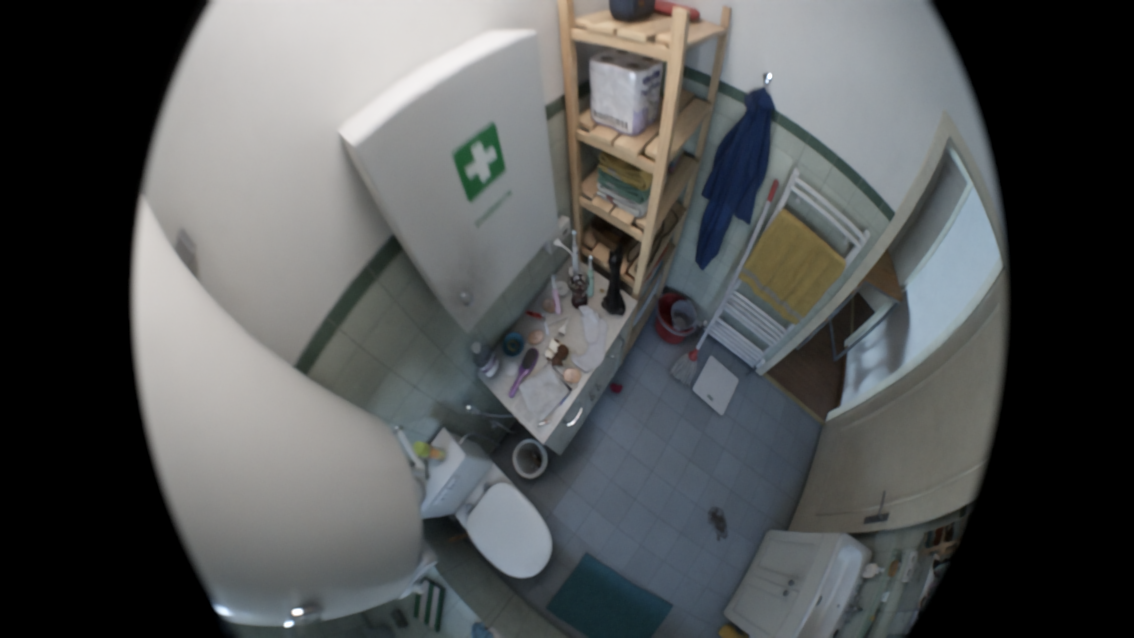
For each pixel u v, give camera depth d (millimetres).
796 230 952
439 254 524
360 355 598
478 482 1298
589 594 1273
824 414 1586
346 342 544
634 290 1271
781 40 590
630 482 1616
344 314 515
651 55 547
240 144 167
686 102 961
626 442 1742
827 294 1057
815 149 751
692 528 1417
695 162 1197
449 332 891
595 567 1361
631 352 2034
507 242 694
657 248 1311
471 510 1235
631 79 678
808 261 968
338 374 547
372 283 560
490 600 1043
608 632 1122
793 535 960
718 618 1049
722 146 1070
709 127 1081
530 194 680
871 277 1047
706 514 1447
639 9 556
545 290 1309
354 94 337
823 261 911
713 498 1490
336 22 224
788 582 718
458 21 422
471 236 579
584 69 824
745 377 1852
